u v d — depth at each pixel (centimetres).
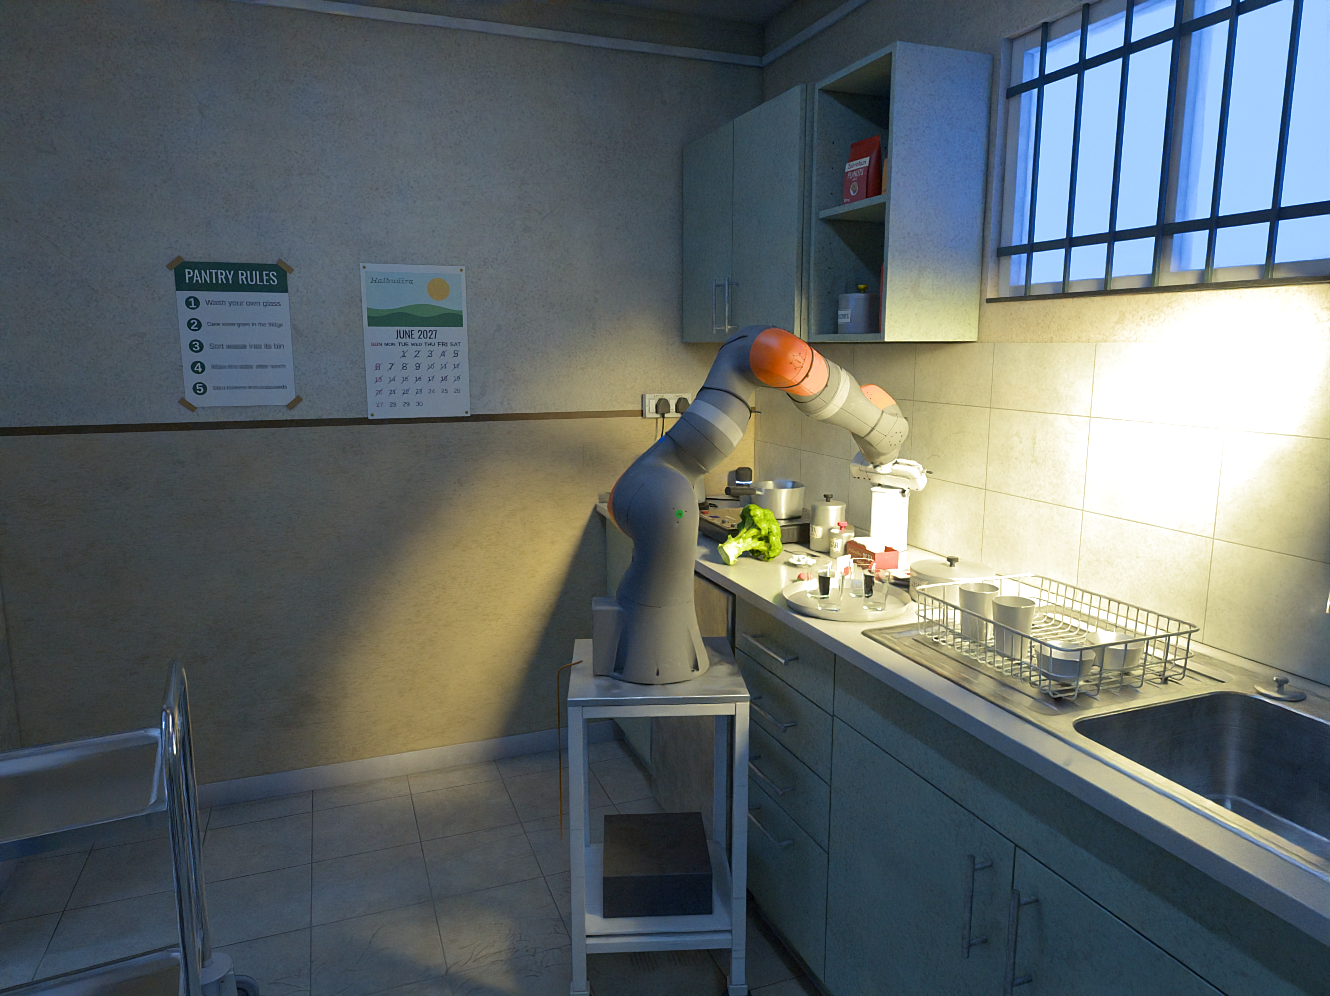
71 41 238.6
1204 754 141.9
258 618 278.3
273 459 272.7
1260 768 139.5
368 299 275.1
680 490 182.5
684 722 250.8
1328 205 143.0
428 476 290.4
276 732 285.6
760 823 201.9
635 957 212.4
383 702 296.6
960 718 135.5
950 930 145.7
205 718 277.2
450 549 296.7
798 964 210.0
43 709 260.7
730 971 192.2
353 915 228.1
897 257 205.7
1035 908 127.2
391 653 295.0
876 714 162.0
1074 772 115.4
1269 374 150.4
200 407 263.3
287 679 284.3
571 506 309.7
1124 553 180.0
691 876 191.7
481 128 279.7
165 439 261.3
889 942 162.5
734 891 186.6
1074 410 189.8
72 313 248.2
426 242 279.0
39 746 167.4
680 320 313.6
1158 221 170.9
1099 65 182.4
